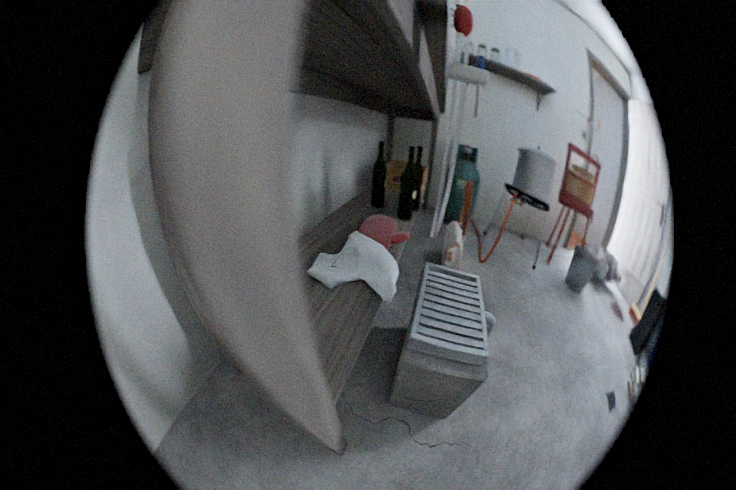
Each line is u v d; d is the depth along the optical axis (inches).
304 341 3.71
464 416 15.15
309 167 31.02
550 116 40.20
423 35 10.05
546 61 31.90
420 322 13.74
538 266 41.69
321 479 8.90
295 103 23.46
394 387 14.76
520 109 45.11
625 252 24.34
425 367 12.03
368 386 18.92
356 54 16.48
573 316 24.39
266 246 2.34
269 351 2.56
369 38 12.57
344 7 7.65
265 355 2.46
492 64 38.45
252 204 1.97
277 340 2.78
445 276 18.54
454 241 33.41
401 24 5.52
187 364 10.36
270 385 2.57
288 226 2.75
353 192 51.24
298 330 3.43
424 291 16.64
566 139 39.70
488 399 16.35
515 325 25.99
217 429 8.55
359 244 24.11
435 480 9.19
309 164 30.82
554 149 43.84
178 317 10.34
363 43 13.63
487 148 55.52
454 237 34.66
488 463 9.28
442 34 9.97
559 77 31.62
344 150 41.56
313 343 4.13
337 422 7.56
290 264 2.95
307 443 11.98
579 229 70.81
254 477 6.27
